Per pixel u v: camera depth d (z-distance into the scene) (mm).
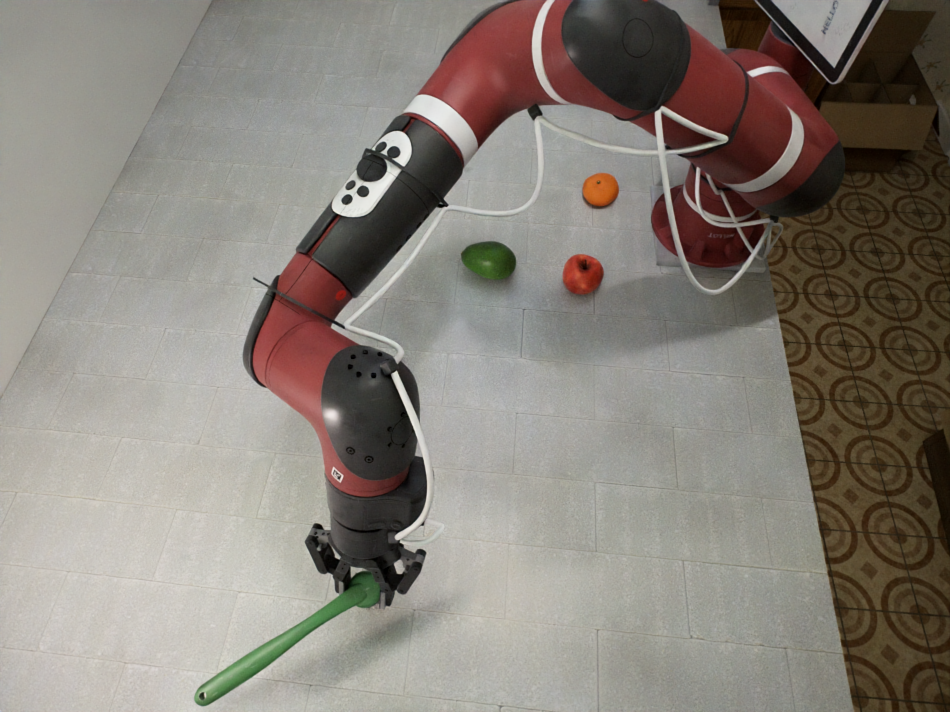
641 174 1305
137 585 889
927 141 2493
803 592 882
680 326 1111
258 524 933
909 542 1688
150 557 909
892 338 2020
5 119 1003
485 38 647
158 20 1401
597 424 1015
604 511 941
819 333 2031
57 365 1074
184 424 1017
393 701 814
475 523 933
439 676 829
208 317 1124
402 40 1545
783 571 896
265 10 1612
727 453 988
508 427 1012
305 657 841
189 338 1101
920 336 2024
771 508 943
